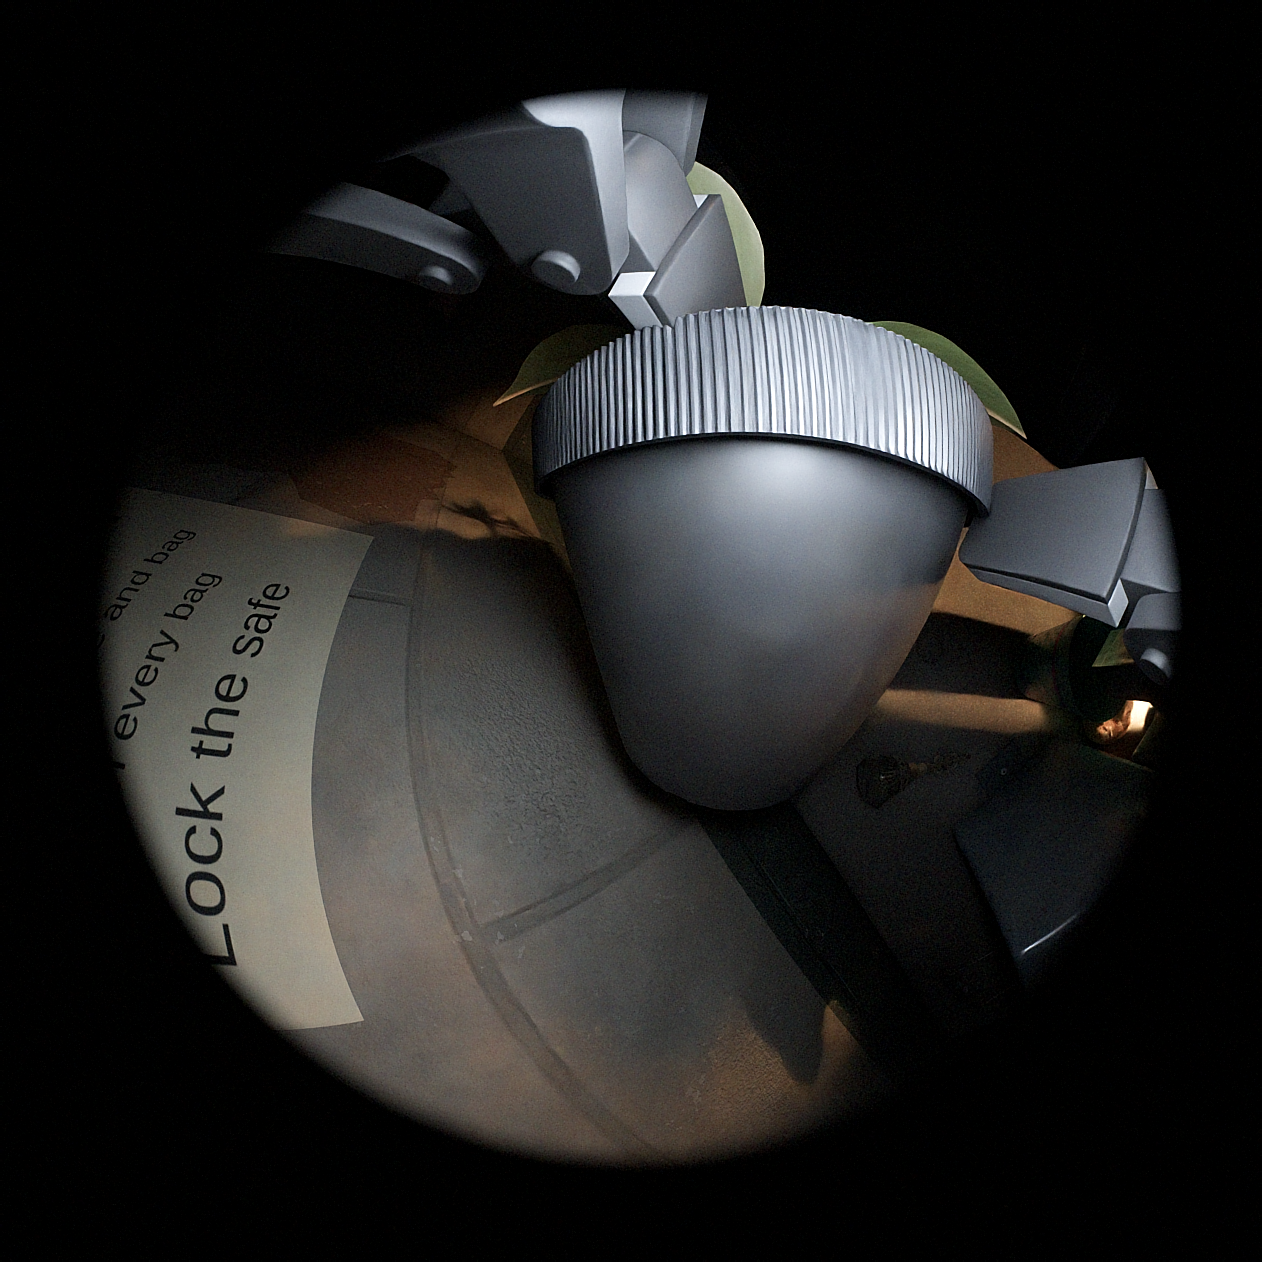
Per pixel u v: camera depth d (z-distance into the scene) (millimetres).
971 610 156
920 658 193
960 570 165
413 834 69
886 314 559
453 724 120
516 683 172
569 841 112
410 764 90
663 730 68
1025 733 91
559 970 56
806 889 159
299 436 132
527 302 429
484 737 128
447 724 118
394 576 154
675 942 87
